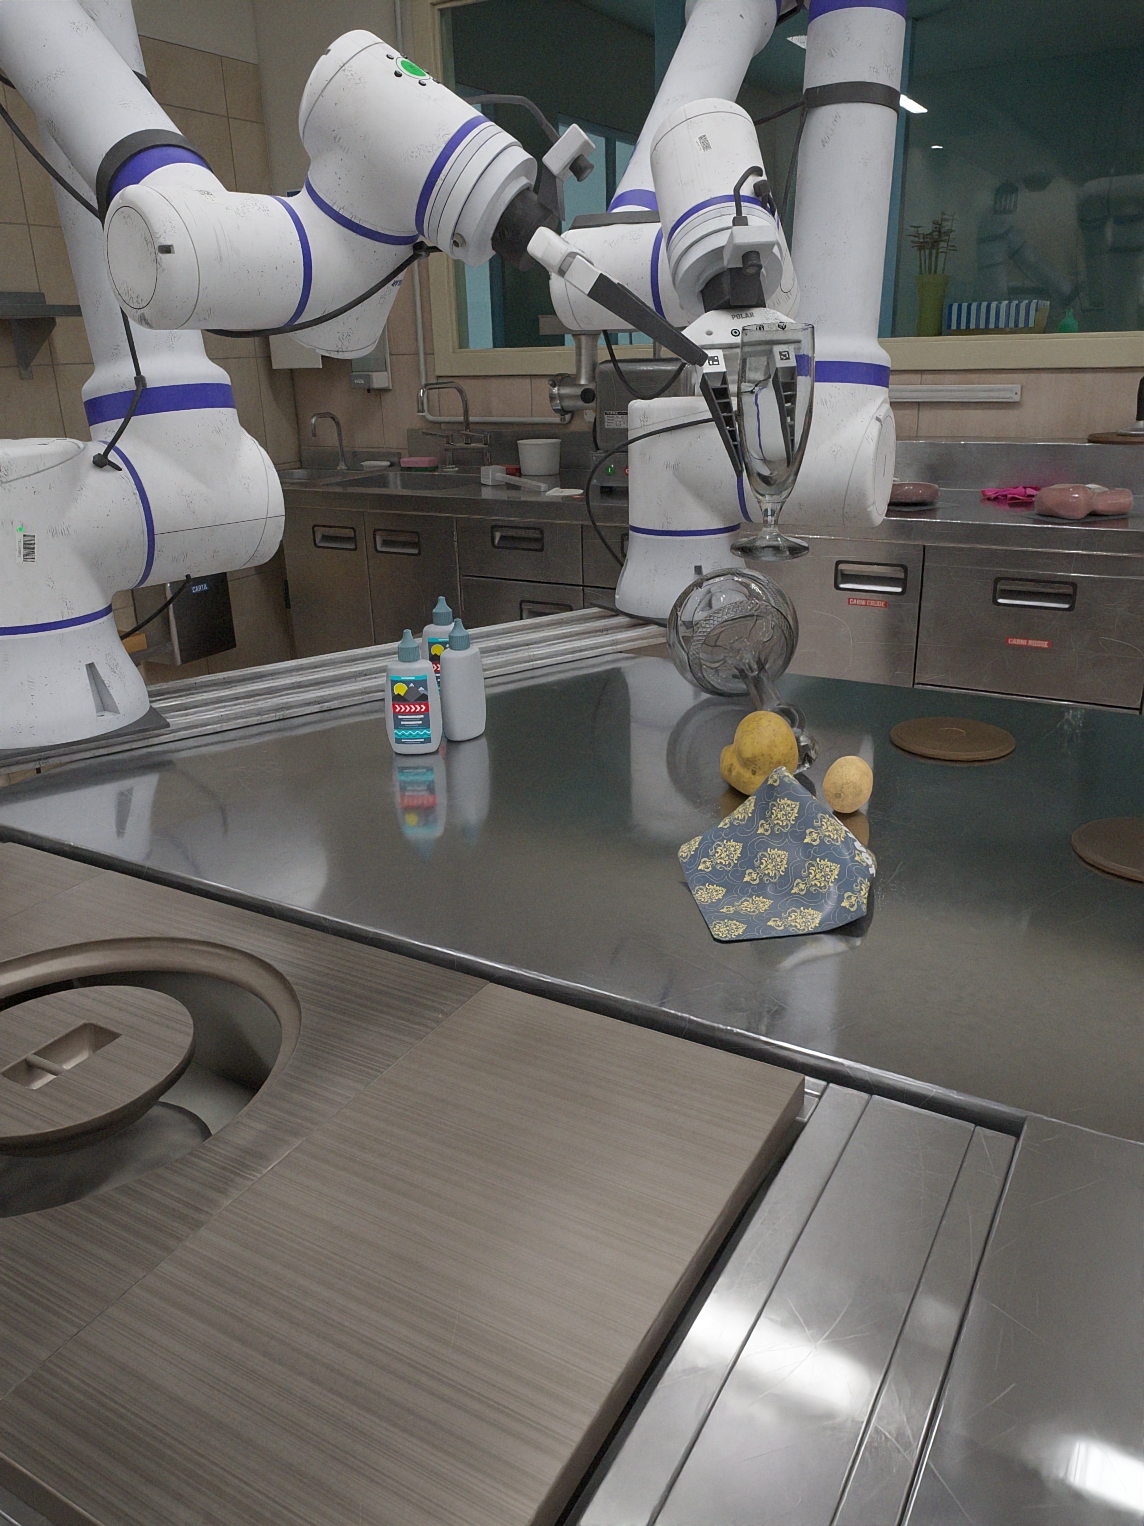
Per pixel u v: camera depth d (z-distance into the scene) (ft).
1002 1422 1.397
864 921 2.627
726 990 2.366
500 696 4.374
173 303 2.746
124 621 11.963
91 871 2.935
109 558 3.785
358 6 11.606
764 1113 1.948
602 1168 1.830
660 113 4.107
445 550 10.453
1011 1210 1.732
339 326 3.185
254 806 3.391
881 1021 2.244
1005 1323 1.536
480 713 3.910
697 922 2.644
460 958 2.543
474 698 3.866
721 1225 1.740
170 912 2.708
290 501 11.118
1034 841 3.009
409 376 12.688
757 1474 1.394
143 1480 1.346
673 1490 1.378
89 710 3.757
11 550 3.547
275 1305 1.587
